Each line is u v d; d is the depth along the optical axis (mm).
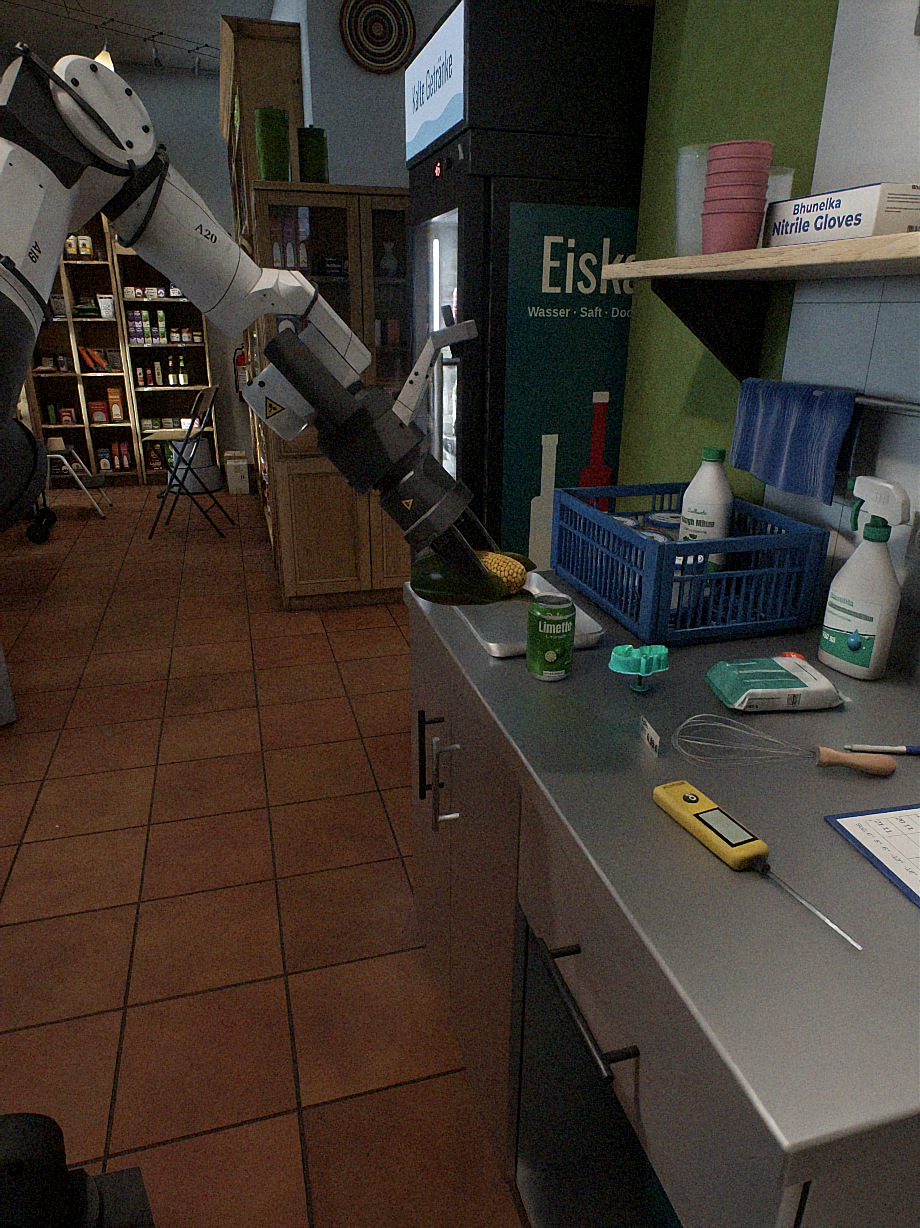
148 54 5679
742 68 1418
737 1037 573
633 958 685
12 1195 1000
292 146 3862
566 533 1494
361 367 776
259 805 2382
